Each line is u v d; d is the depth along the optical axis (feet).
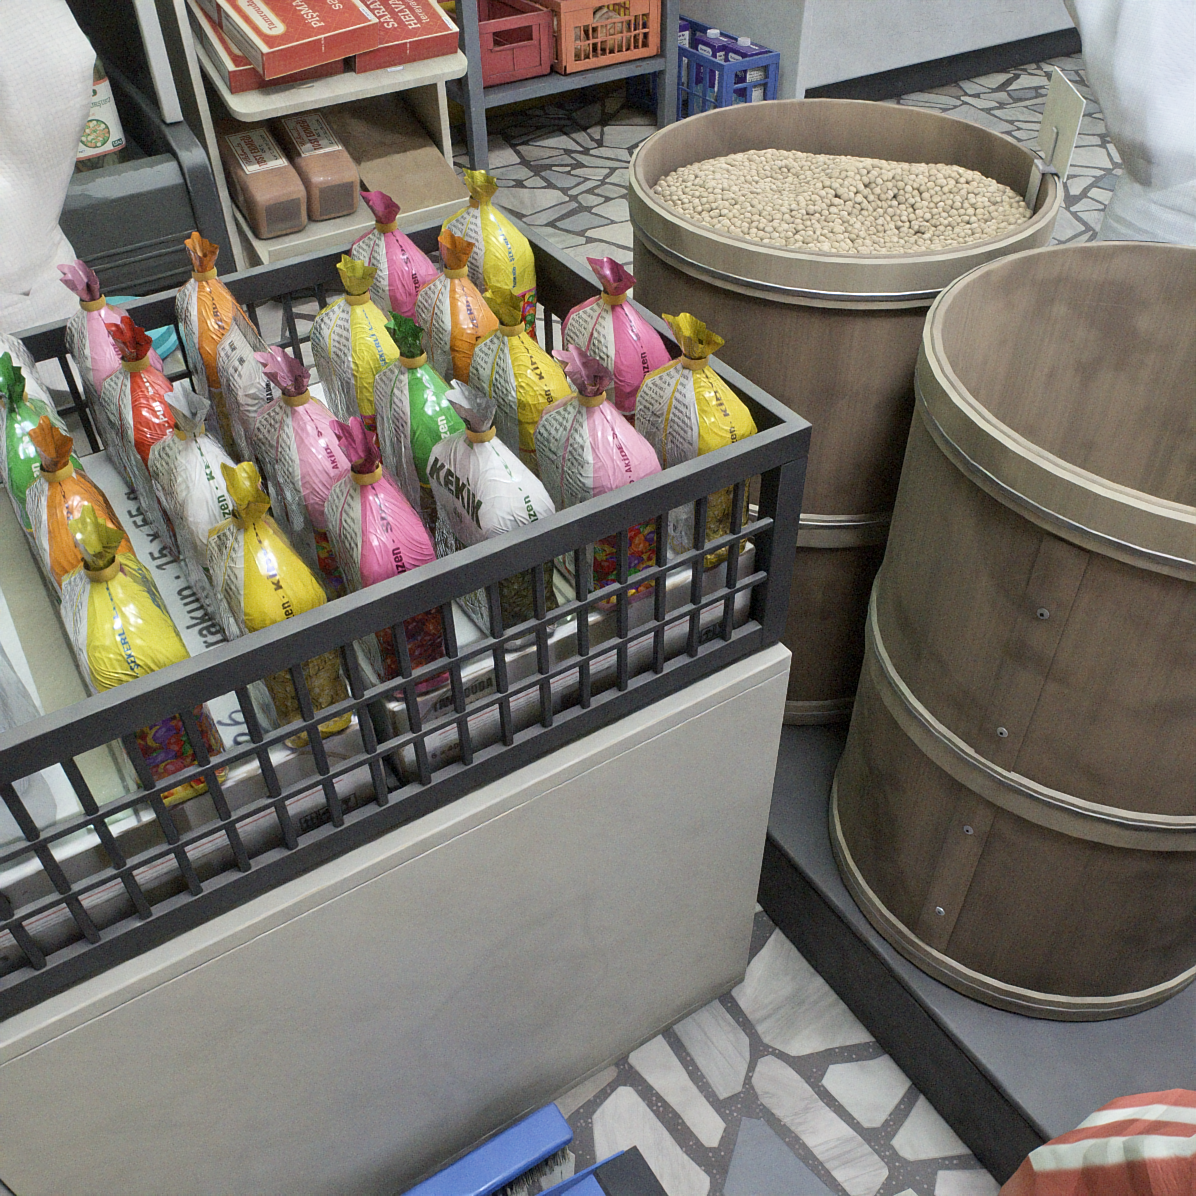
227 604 1.890
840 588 3.435
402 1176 3.037
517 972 2.735
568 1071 3.235
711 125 3.516
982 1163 3.153
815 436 3.071
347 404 2.484
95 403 2.501
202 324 2.470
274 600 1.795
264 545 1.813
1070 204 8.103
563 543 2.003
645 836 2.696
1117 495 1.997
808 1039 3.435
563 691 2.345
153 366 2.262
